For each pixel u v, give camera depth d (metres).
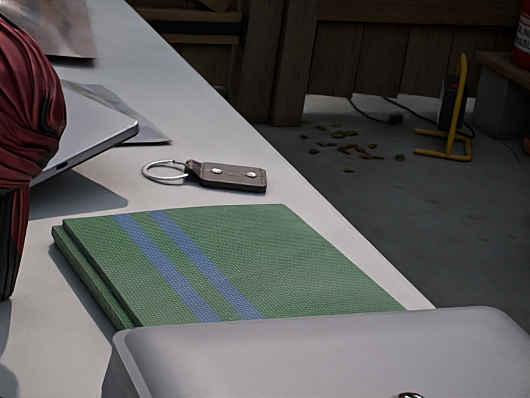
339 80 3.427
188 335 0.413
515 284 2.501
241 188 0.767
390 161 3.121
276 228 0.680
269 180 0.794
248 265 0.629
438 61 3.536
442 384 0.405
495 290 2.459
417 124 3.456
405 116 3.514
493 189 3.028
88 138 0.727
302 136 3.205
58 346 0.556
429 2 3.396
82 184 0.744
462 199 2.930
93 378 0.534
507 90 3.363
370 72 3.459
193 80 0.985
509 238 2.735
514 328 0.453
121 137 0.733
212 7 3.091
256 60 3.184
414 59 3.500
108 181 0.754
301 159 3.043
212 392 0.380
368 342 0.426
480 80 3.474
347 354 0.415
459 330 0.444
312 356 0.411
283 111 3.249
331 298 0.605
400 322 0.444
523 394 0.406
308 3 3.147
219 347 0.408
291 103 3.249
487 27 3.557
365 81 3.465
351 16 3.315
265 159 0.831
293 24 3.155
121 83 0.951
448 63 3.556
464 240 2.687
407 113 3.545
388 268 0.689
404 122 3.457
